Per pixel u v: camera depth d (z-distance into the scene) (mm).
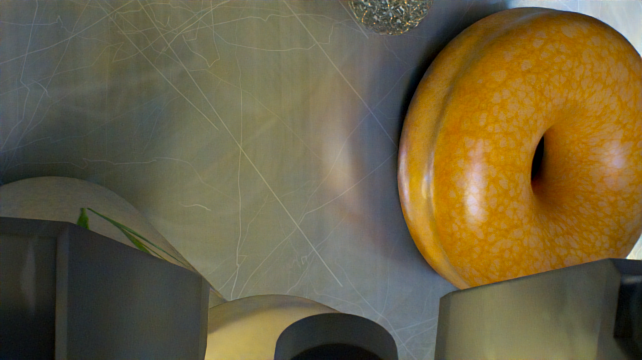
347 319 105
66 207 317
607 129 411
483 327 169
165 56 362
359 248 413
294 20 383
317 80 392
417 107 396
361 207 410
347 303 414
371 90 403
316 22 388
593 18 406
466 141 381
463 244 390
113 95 356
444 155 384
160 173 369
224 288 388
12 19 335
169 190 371
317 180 399
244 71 377
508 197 386
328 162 400
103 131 356
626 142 413
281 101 386
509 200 387
